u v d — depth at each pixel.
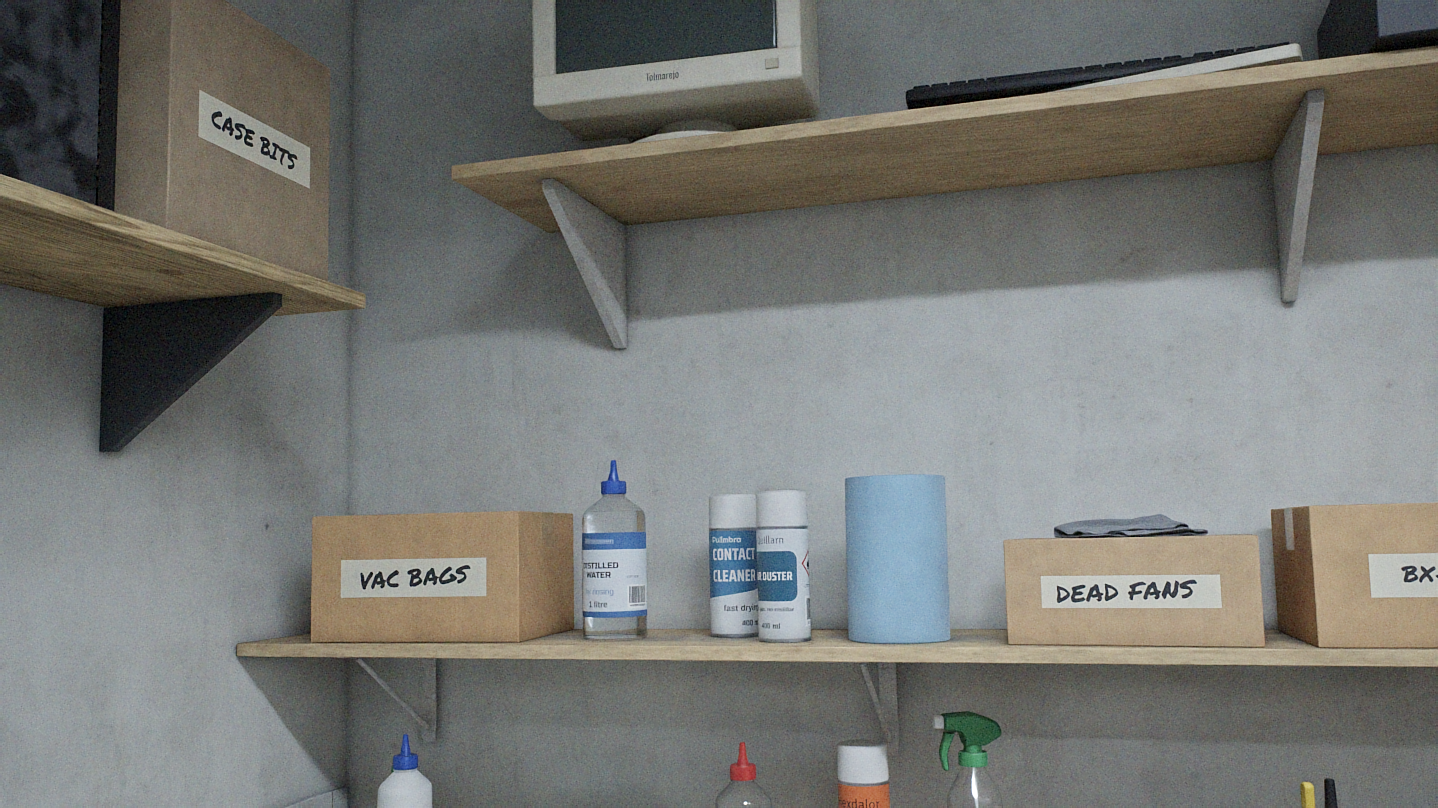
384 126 1.942
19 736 1.296
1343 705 1.469
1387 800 1.446
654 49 1.452
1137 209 1.592
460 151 1.897
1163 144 1.474
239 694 1.634
